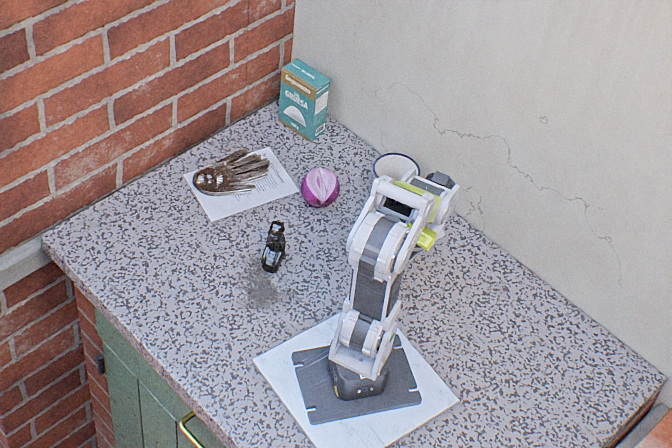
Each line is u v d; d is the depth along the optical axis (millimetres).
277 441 1545
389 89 1883
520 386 1645
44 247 1798
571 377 1664
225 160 1929
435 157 1874
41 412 2157
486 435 1579
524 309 1753
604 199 1606
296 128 2001
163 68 1802
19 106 1607
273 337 1675
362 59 1902
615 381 1665
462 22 1660
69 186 1803
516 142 1696
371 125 1976
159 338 1657
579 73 1526
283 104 1989
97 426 2291
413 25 1752
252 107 2068
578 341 1715
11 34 1512
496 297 1766
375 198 1402
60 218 1836
